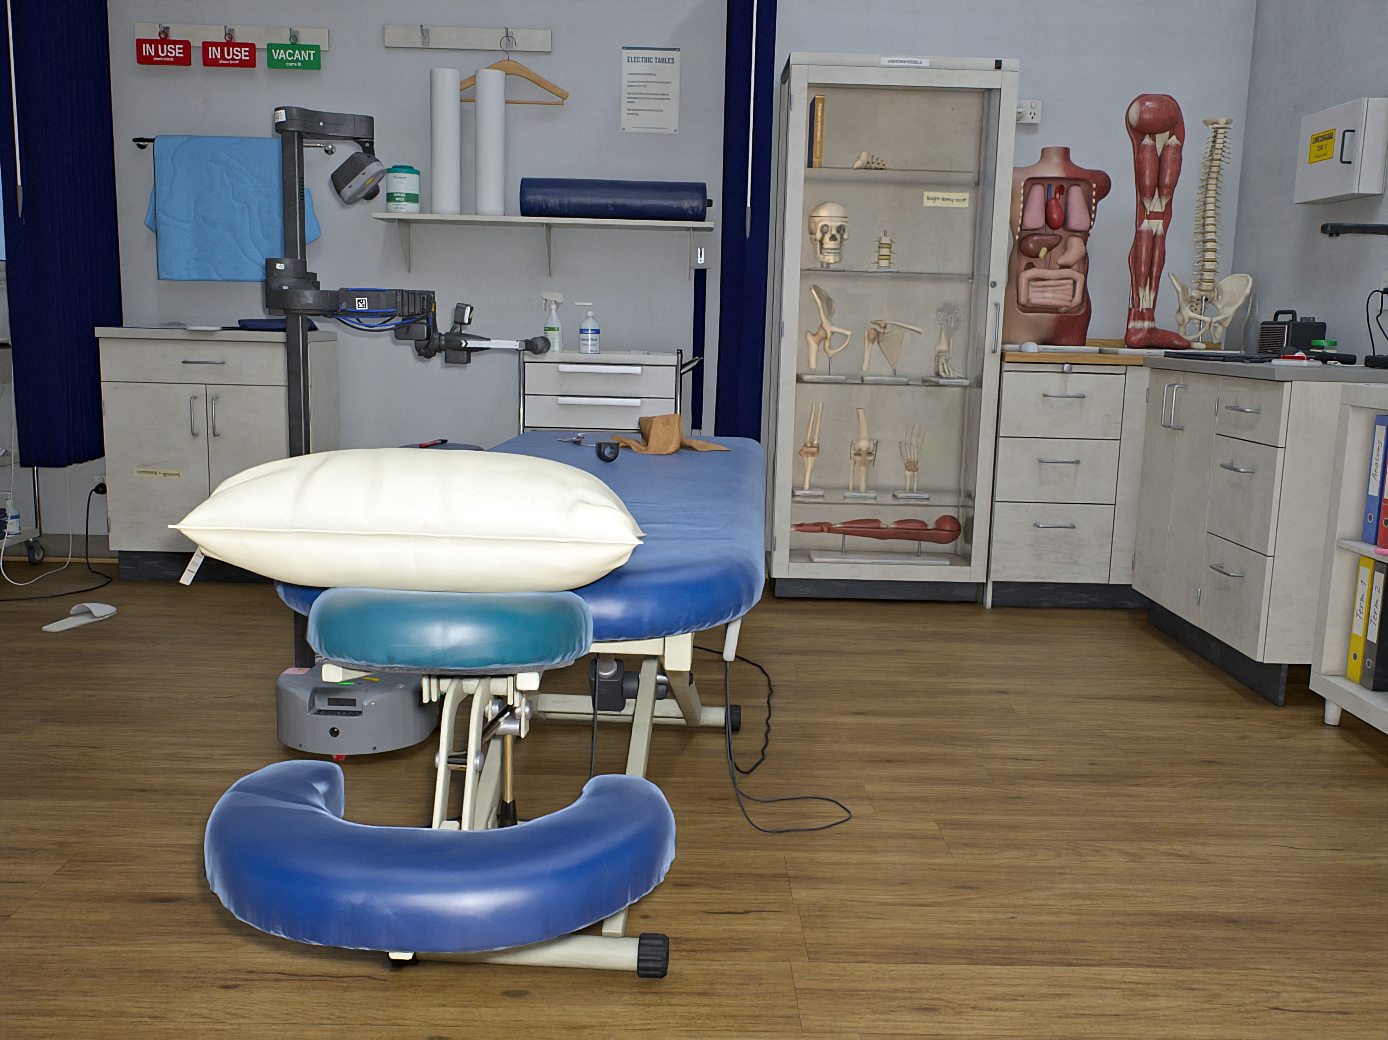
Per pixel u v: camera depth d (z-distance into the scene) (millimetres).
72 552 4720
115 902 2050
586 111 4498
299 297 2549
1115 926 2061
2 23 3844
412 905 1114
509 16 4442
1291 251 4171
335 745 2681
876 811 2519
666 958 1839
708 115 4507
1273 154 4315
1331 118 3755
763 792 2604
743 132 3972
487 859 1156
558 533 1225
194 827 2353
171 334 4206
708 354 4645
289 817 1234
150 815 2403
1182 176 4566
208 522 1211
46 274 3991
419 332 2714
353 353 4625
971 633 3997
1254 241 4442
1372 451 3033
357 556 1228
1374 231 3246
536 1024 1731
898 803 2564
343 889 1121
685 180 4542
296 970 1855
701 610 1533
